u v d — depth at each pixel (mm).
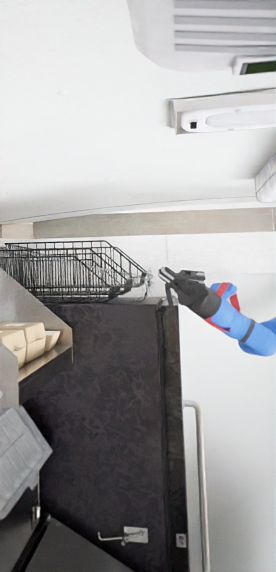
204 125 1016
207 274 2363
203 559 1616
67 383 1734
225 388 2307
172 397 1657
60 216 2413
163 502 1638
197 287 1591
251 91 894
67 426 1723
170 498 1634
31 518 1510
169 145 1246
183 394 2343
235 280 2334
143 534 1641
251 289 2317
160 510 1638
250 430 2270
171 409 1655
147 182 1724
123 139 1170
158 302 1875
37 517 1548
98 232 2428
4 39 657
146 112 986
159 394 1668
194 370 2342
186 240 2340
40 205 2034
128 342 1702
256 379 2282
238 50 447
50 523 1625
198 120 974
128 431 1679
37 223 2497
